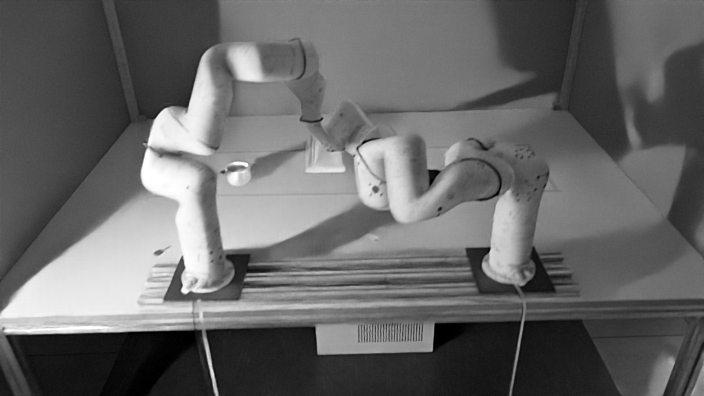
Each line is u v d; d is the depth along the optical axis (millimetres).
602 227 1610
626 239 1557
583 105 2197
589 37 2128
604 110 2019
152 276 1415
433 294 1344
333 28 2204
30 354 2474
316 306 1350
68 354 2468
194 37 2214
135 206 1769
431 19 2192
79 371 2383
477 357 2087
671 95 1600
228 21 2185
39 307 1371
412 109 2377
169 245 1577
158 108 2359
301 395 1956
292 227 1646
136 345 2180
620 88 1897
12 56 1540
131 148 2137
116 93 2217
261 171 1953
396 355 2104
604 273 1432
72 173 1850
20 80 1573
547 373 2015
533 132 2178
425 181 1113
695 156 1497
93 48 2029
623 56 1871
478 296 1350
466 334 2189
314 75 1395
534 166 1212
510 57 2271
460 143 1244
